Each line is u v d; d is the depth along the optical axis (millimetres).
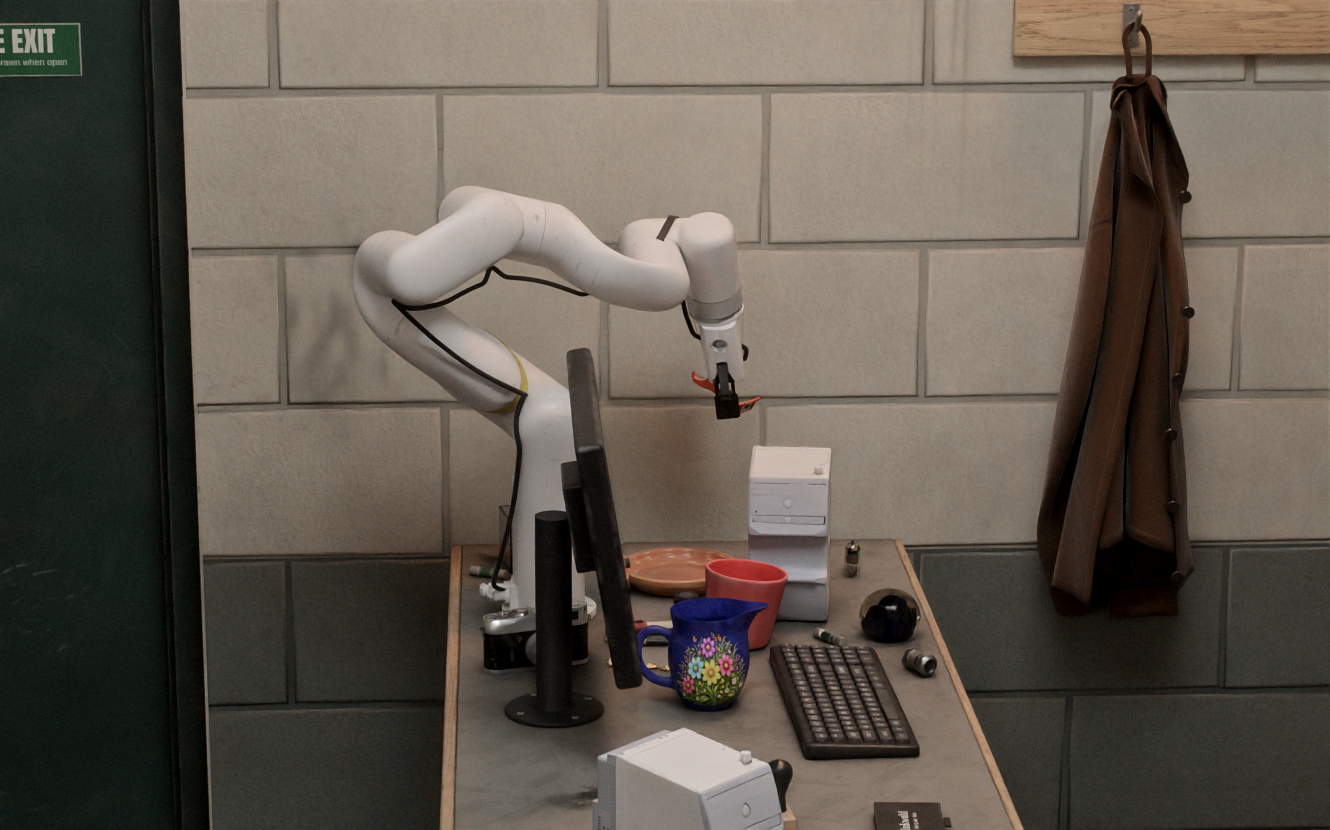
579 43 4390
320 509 4537
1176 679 4667
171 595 4655
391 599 4576
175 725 4705
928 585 4612
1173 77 4442
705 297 4229
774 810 3156
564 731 3819
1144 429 4396
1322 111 4466
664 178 4443
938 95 4433
